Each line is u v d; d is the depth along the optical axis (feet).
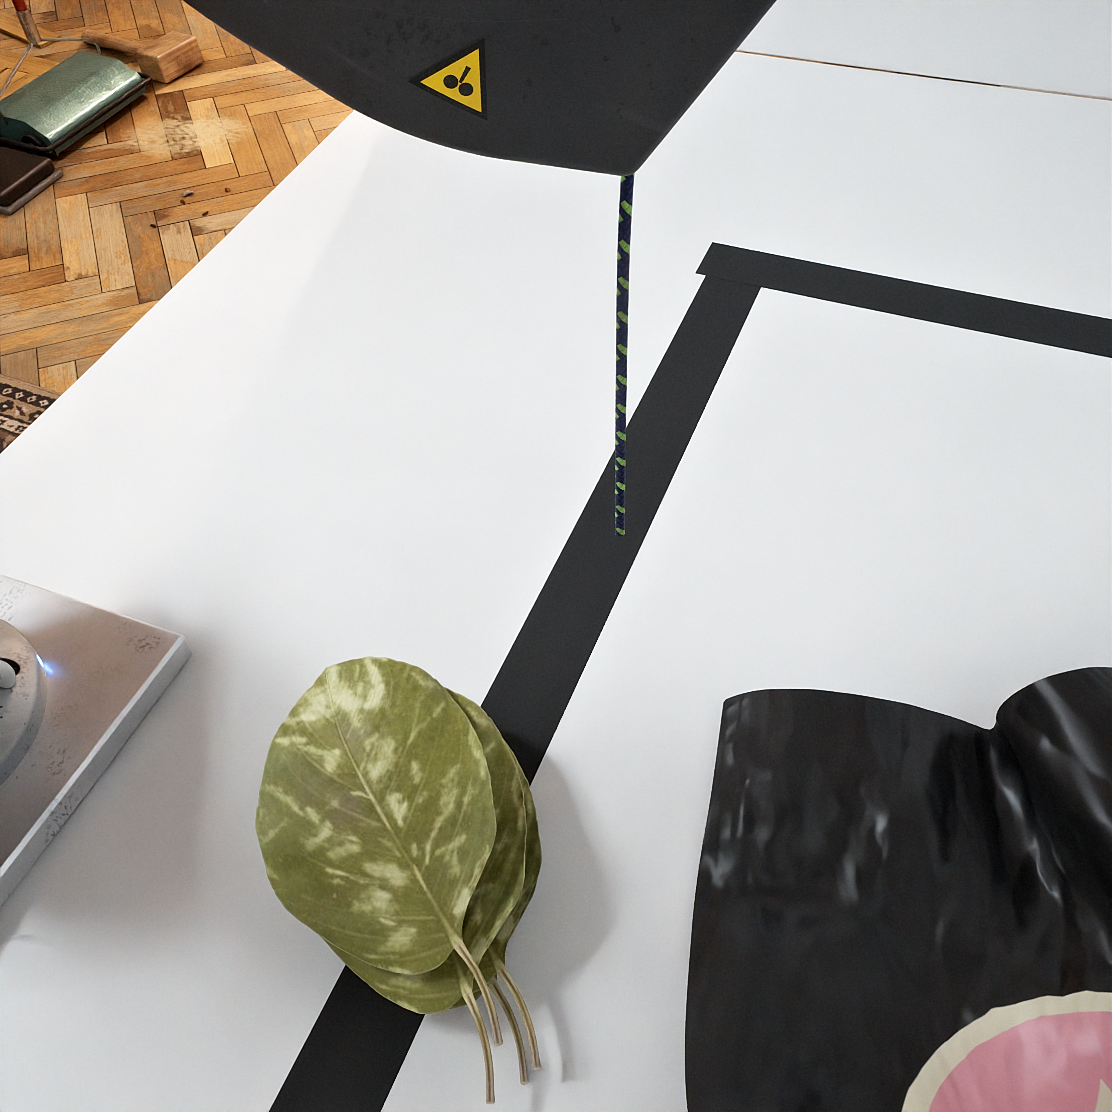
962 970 1.186
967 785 1.303
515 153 0.720
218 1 0.644
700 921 1.219
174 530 1.663
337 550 1.625
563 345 1.924
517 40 0.649
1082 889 1.202
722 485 1.684
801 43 2.557
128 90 7.281
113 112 7.217
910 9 2.418
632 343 1.920
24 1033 1.187
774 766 1.298
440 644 1.504
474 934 1.150
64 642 1.471
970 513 1.628
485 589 1.565
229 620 1.545
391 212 2.223
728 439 1.751
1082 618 1.495
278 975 1.215
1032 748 1.255
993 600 1.520
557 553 1.605
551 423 1.791
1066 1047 1.096
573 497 1.679
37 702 1.382
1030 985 1.159
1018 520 1.615
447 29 0.641
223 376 1.900
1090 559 1.562
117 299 5.972
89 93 7.112
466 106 0.682
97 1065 1.162
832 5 2.472
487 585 1.570
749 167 2.285
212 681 1.477
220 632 1.532
